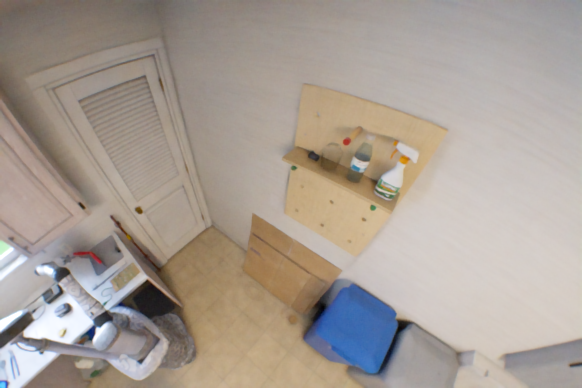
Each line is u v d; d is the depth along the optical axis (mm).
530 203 423
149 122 1399
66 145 1024
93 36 819
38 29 621
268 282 2087
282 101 892
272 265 1928
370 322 1124
